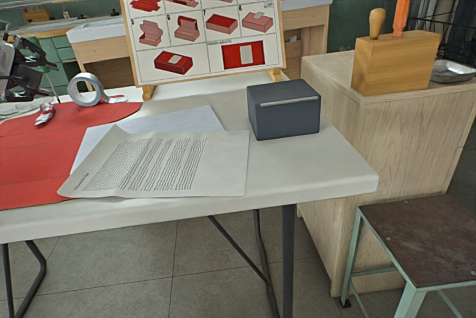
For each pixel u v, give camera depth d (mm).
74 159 552
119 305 1090
